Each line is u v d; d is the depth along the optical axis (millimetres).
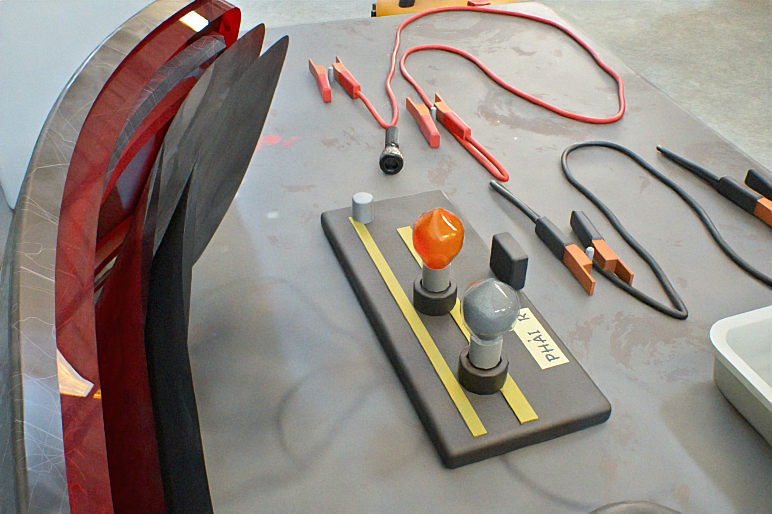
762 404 323
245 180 502
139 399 194
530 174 509
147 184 246
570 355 359
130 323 210
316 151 533
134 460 190
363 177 506
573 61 656
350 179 504
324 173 510
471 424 324
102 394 216
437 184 499
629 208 478
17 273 184
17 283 182
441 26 720
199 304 404
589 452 329
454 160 524
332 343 381
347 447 330
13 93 429
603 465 323
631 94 606
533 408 332
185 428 198
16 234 192
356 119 571
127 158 287
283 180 502
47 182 209
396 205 458
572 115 570
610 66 648
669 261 435
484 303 310
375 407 348
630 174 510
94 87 247
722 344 339
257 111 353
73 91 240
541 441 331
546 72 638
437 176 507
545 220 445
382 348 379
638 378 363
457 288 397
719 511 306
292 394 354
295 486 315
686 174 510
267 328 389
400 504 308
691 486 315
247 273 425
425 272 372
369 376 364
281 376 363
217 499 310
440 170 513
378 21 729
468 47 680
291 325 392
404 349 361
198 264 431
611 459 326
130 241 237
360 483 316
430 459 325
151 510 179
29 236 193
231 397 353
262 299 408
